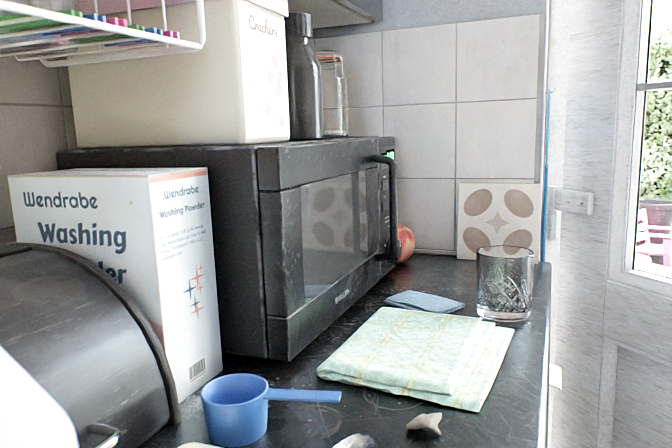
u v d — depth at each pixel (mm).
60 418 225
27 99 685
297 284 613
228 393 513
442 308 785
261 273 597
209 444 473
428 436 474
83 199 526
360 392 557
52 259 511
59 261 511
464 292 877
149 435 481
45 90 708
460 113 1066
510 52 1010
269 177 569
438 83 1073
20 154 679
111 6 628
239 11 579
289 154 582
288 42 720
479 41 1028
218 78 594
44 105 709
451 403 520
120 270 525
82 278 497
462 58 1046
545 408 518
